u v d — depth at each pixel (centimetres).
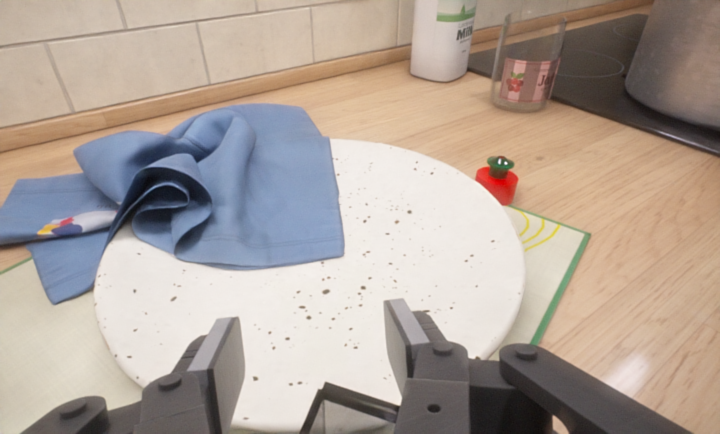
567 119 49.3
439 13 54.6
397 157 37.4
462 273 26.8
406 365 11.2
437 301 25.1
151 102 49.3
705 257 30.0
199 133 37.3
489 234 29.0
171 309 24.5
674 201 35.7
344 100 54.5
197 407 8.0
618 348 23.9
